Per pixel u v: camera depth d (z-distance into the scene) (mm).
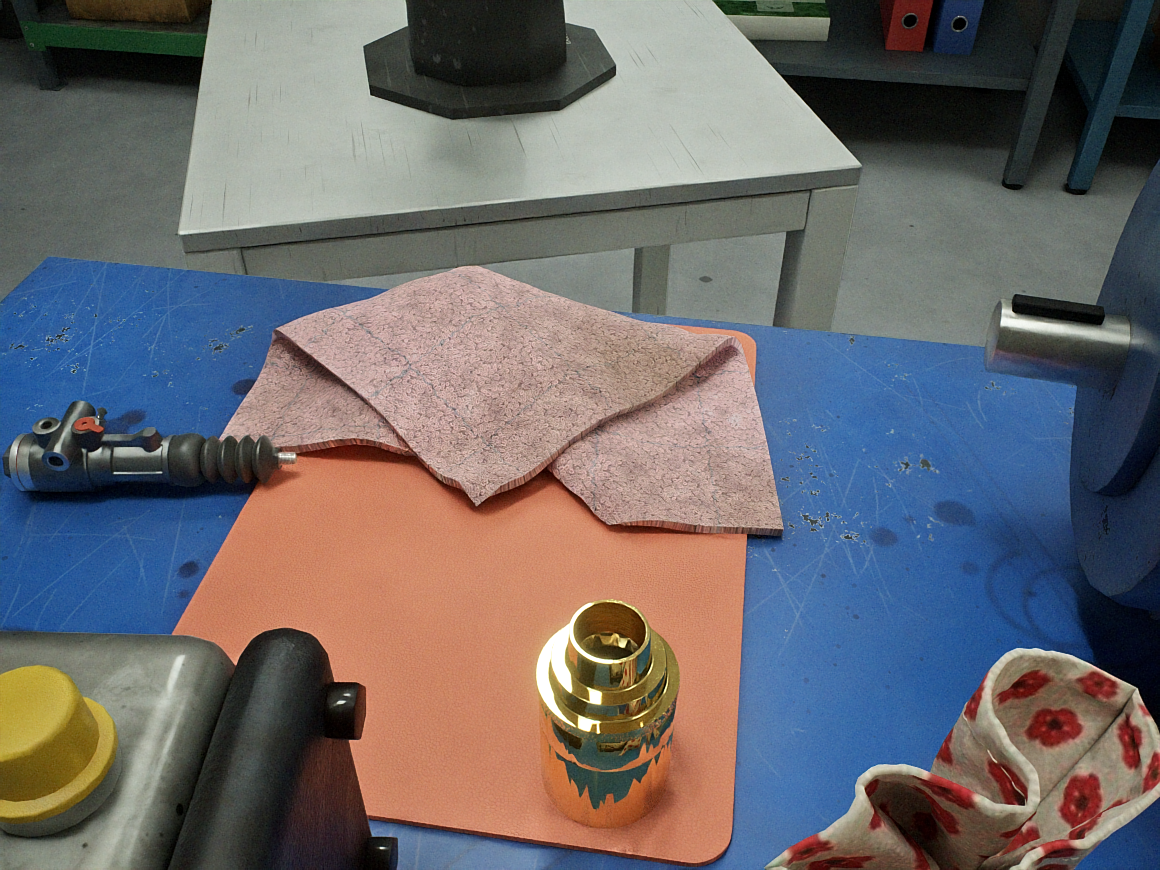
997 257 2029
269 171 752
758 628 379
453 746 338
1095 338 327
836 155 774
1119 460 314
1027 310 332
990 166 2320
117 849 198
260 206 713
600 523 415
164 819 206
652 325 481
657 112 830
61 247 2046
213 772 209
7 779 189
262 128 806
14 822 193
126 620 381
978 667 366
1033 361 333
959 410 473
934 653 371
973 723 198
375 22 979
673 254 2034
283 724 218
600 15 995
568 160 766
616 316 485
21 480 417
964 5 2168
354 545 405
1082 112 2537
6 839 198
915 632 378
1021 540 412
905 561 404
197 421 465
